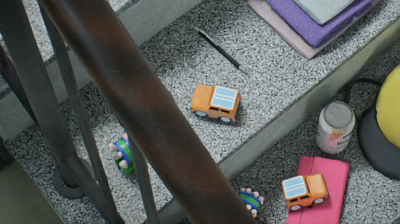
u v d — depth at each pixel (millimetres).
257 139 1662
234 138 1569
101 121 1577
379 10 1712
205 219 795
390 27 1772
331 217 1664
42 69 1171
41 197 2255
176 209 1612
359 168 1742
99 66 761
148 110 771
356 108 1808
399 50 1879
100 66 760
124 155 1476
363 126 1769
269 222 1681
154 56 1646
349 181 1728
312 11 1631
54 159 1417
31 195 2257
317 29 1636
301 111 1736
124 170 1514
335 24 1637
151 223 1121
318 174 1671
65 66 966
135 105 769
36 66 1150
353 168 1742
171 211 1600
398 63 1863
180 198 794
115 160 1524
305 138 1771
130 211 1495
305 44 1656
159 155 781
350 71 1785
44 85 1198
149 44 1659
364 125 1769
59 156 1389
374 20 1701
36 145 1549
